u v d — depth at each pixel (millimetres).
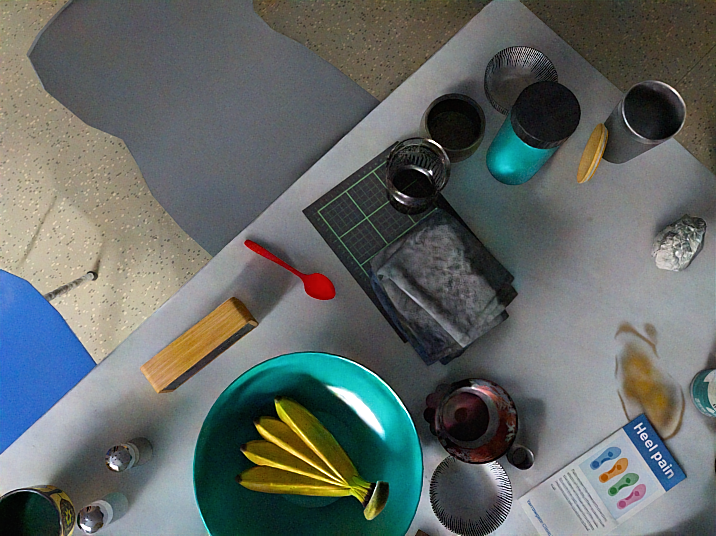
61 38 885
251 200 1182
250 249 864
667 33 1731
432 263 799
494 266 814
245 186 1189
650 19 1739
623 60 1716
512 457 783
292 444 769
